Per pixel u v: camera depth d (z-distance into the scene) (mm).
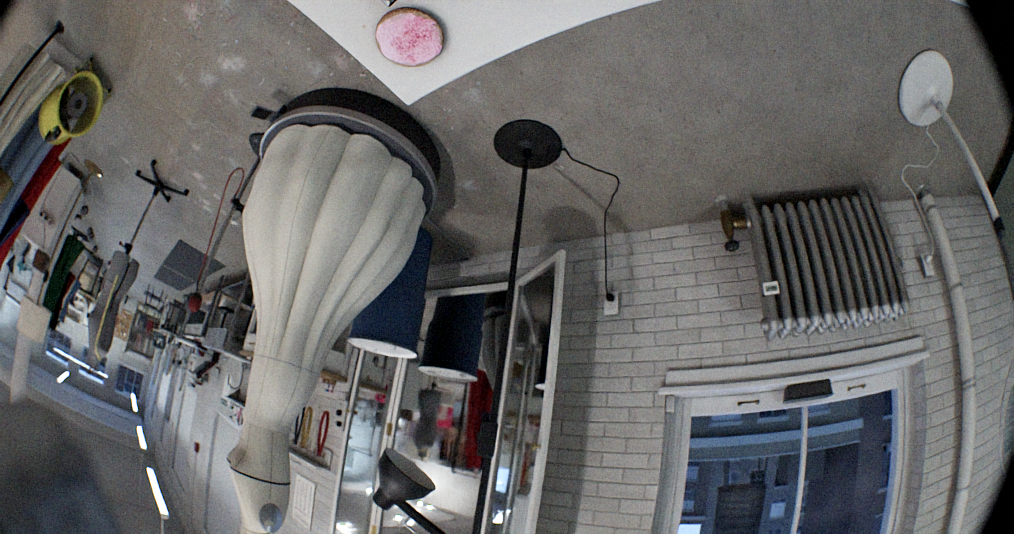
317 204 1090
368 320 1791
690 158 1256
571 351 1723
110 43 698
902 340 772
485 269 2233
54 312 2232
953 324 544
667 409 1368
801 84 760
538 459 1275
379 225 1202
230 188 1894
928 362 627
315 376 1141
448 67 327
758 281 1249
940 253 646
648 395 1435
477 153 1473
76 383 6076
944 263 615
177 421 4964
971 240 484
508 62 1040
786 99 843
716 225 1552
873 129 722
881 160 812
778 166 1129
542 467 1254
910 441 619
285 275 1071
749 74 827
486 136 1374
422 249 2043
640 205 1600
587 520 1319
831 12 467
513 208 1800
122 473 3741
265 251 1079
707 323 1412
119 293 1461
